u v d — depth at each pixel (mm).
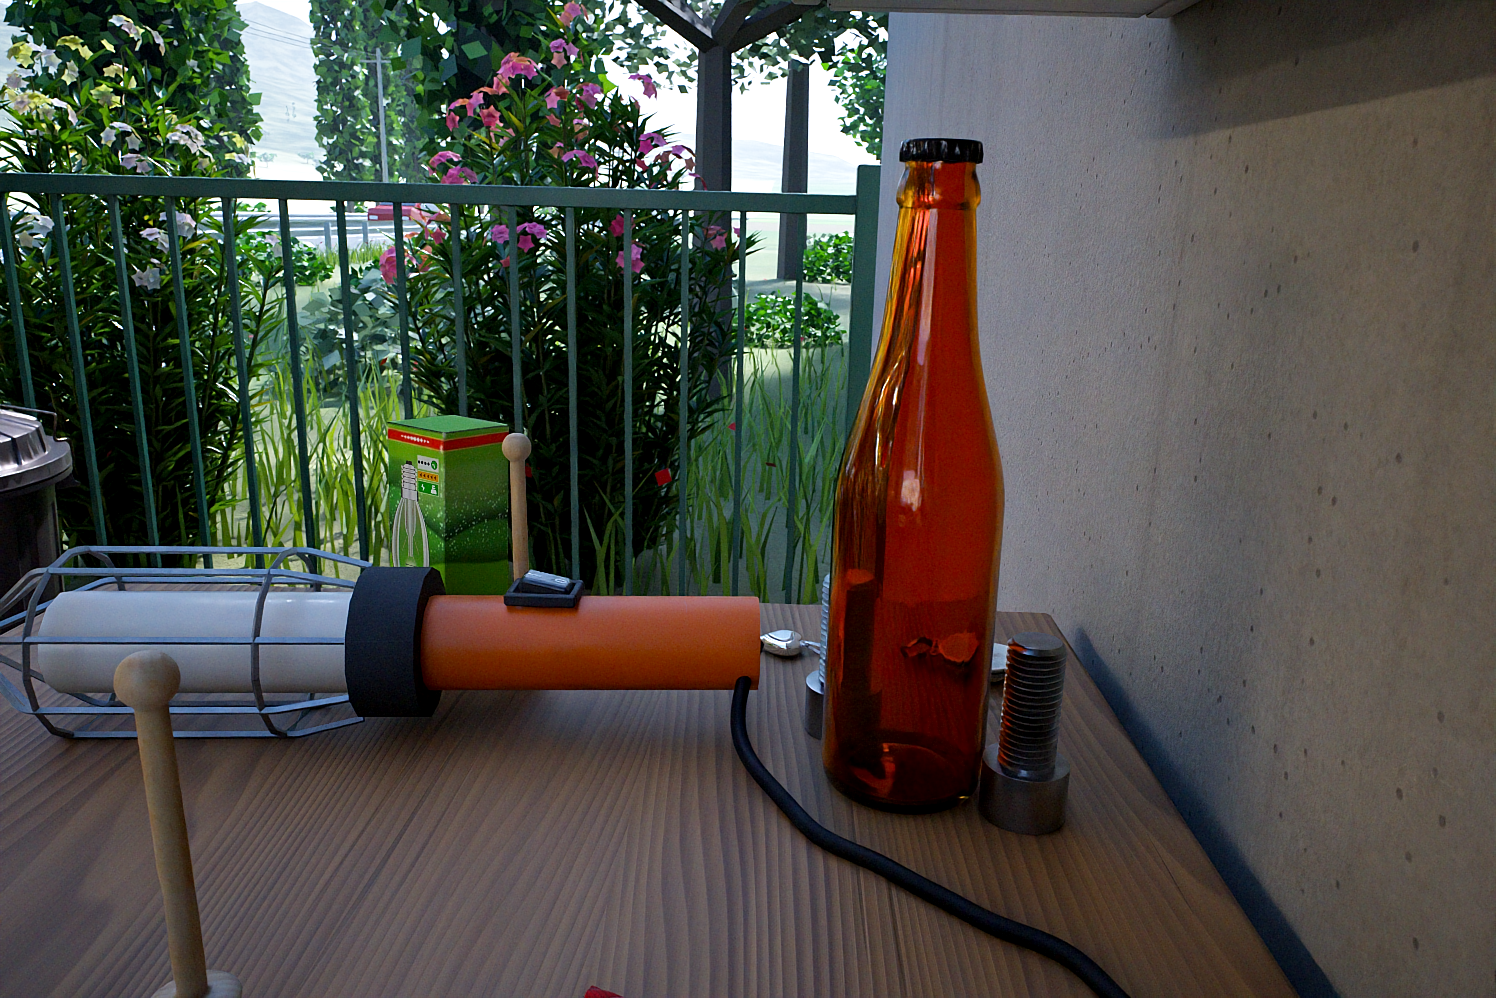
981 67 952
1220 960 311
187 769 400
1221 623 399
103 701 446
